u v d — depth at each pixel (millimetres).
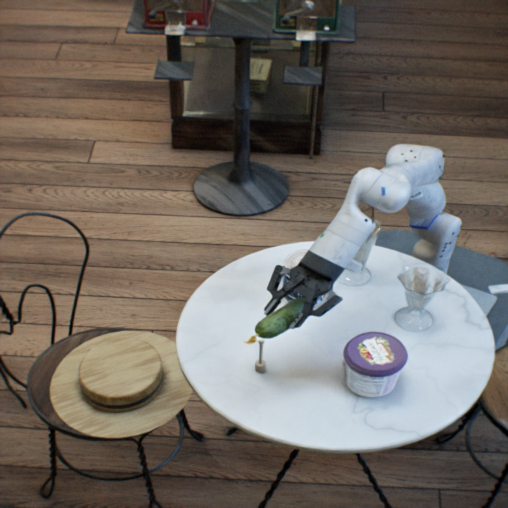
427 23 4310
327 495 2679
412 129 3785
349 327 2159
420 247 2645
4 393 2899
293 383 2052
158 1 2831
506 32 4275
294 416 1995
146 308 3138
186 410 2869
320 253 1897
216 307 2194
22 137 3721
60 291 3183
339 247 1891
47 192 3509
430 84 3991
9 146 3684
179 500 2662
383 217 3442
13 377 2280
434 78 4021
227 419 1996
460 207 3484
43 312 3120
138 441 2378
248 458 2758
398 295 2226
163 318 3110
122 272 3244
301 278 1919
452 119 3833
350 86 3972
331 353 2108
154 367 2329
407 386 2050
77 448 2772
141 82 3972
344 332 2149
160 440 2795
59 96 3902
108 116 3815
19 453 2756
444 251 2590
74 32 4222
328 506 2655
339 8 2975
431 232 2549
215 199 3455
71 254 3298
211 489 2687
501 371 2425
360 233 1896
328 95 3927
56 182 3546
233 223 3411
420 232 2566
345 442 1953
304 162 3640
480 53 4155
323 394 2034
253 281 2250
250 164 3588
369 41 4201
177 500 2662
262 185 3481
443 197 2367
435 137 3754
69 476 2708
